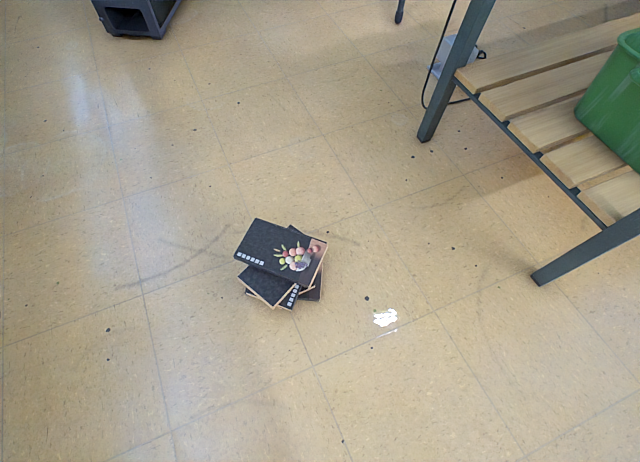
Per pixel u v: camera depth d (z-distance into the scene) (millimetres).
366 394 658
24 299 755
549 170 647
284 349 700
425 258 800
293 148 973
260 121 1027
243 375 676
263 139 991
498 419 637
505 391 660
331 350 699
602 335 712
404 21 1288
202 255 807
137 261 799
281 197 889
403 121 1025
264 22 1289
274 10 1330
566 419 636
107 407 649
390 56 1182
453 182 911
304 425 633
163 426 633
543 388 662
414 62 1165
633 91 573
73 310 742
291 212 865
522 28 1263
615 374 674
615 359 688
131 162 949
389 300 751
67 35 1252
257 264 670
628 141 609
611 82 599
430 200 882
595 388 662
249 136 997
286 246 689
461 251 809
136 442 620
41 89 1104
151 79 1126
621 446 615
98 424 635
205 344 706
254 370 680
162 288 766
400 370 679
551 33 1246
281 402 652
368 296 755
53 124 1024
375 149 970
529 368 680
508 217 856
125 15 1278
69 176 926
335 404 650
